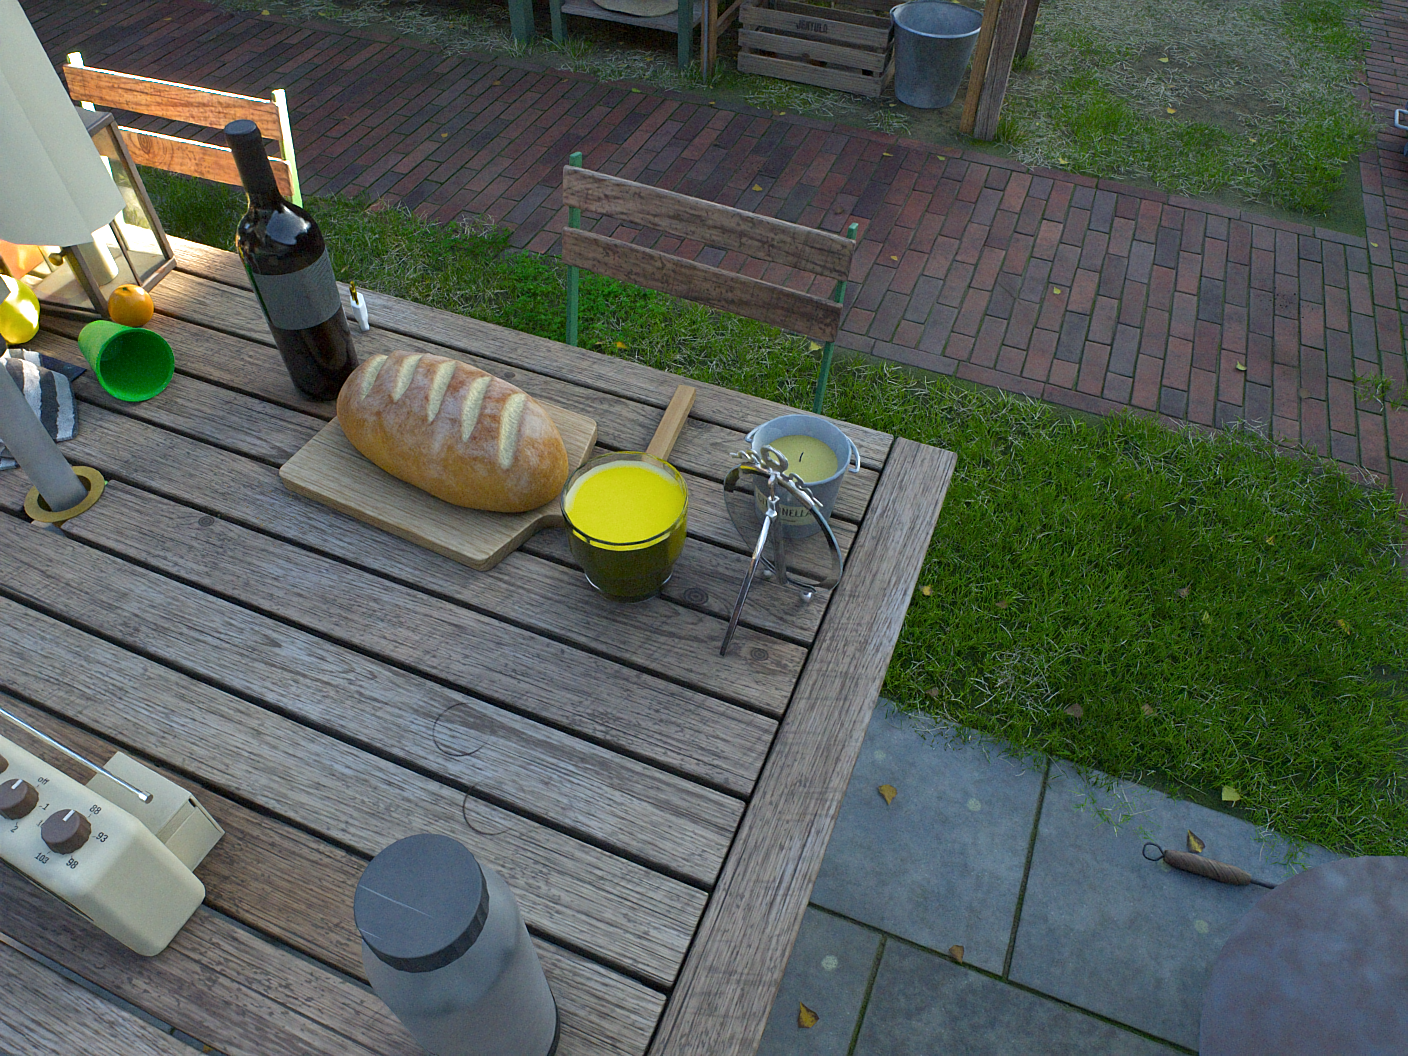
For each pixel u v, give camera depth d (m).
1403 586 1.894
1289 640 1.775
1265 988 1.005
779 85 3.245
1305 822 1.549
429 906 0.467
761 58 3.246
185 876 0.699
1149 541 1.930
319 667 0.873
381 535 0.975
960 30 3.138
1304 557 1.911
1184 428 2.175
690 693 0.862
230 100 1.455
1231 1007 0.998
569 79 3.257
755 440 0.947
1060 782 1.612
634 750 0.825
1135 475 2.055
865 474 1.040
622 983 0.702
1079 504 1.986
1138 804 1.588
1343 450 2.143
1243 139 3.056
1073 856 1.530
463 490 0.936
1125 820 1.570
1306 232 2.726
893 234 2.671
